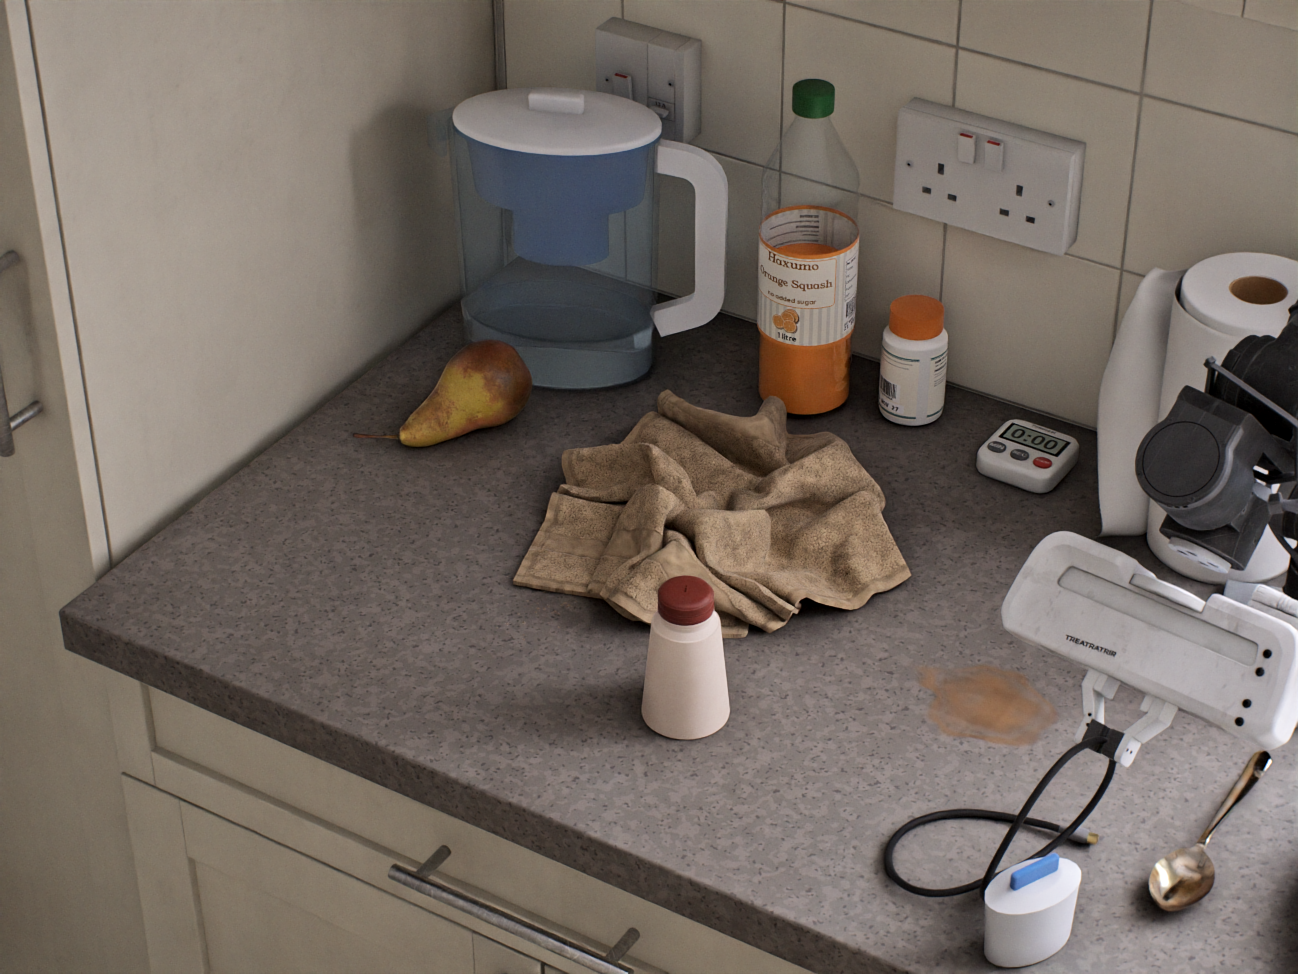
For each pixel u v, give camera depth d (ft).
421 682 6.286
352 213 7.219
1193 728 6.147
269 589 6.578
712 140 7.342
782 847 5.826
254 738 6.591
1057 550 5.646
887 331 7.073
